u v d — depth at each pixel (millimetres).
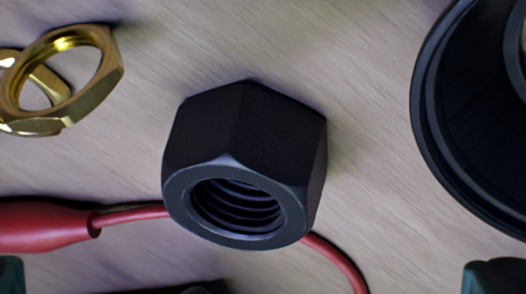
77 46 180
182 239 234
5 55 188
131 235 238
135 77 189
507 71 159
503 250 209
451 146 158
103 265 254
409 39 165
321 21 166
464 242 210
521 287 109
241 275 242
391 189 200
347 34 167
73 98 164
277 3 165
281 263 233
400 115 181
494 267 114
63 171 222
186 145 179
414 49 167
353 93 179
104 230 239
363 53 170
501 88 159
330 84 178
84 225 223
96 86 165
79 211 226
